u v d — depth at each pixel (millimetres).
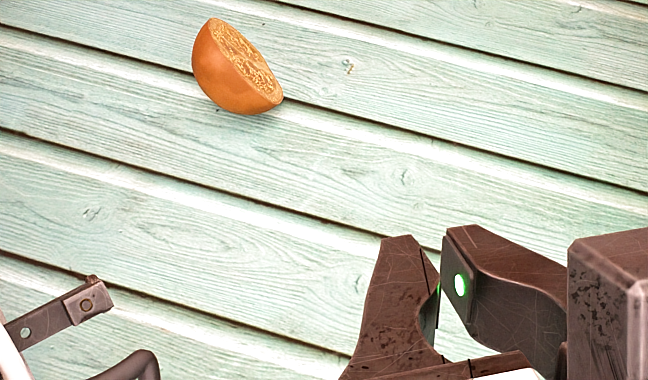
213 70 790
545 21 903
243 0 913
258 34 890
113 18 899
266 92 810
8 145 818
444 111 843
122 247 765
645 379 202
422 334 304
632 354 201
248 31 892
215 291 745
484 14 907
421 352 298
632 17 907
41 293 742
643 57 880
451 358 716
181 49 879
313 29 894
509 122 837
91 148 818
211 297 742
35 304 737
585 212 788
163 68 867
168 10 905
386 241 340
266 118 837
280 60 873
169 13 903
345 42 886
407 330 306
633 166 813
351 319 733
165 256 761
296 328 728
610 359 207
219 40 795
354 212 785
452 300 346
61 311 427
